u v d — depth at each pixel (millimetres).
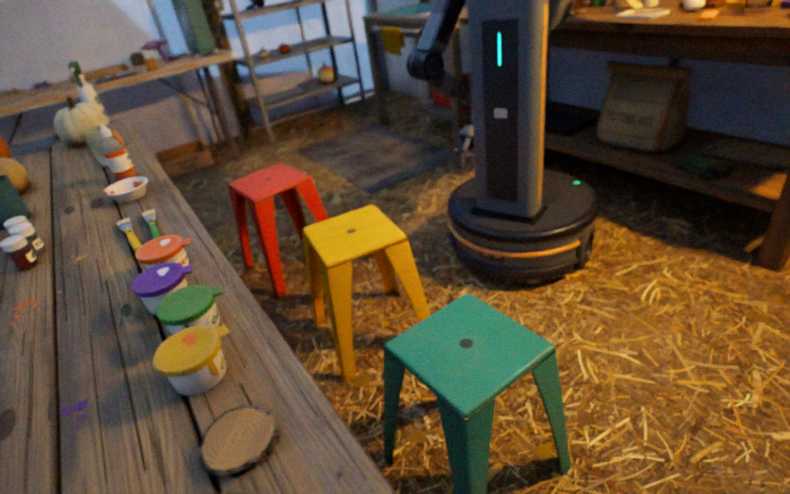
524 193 1683
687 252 1872
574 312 1681
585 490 1156
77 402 591
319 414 524
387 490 439
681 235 1972
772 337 1463
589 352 1518
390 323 1775
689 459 1183
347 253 1399
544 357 971
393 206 2561
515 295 1805
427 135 3412
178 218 1012
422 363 994
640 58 2446
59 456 537
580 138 2373
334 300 1424
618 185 2404
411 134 3478
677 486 1133
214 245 887
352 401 1492
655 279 1765
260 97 3533
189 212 1029
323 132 3818
